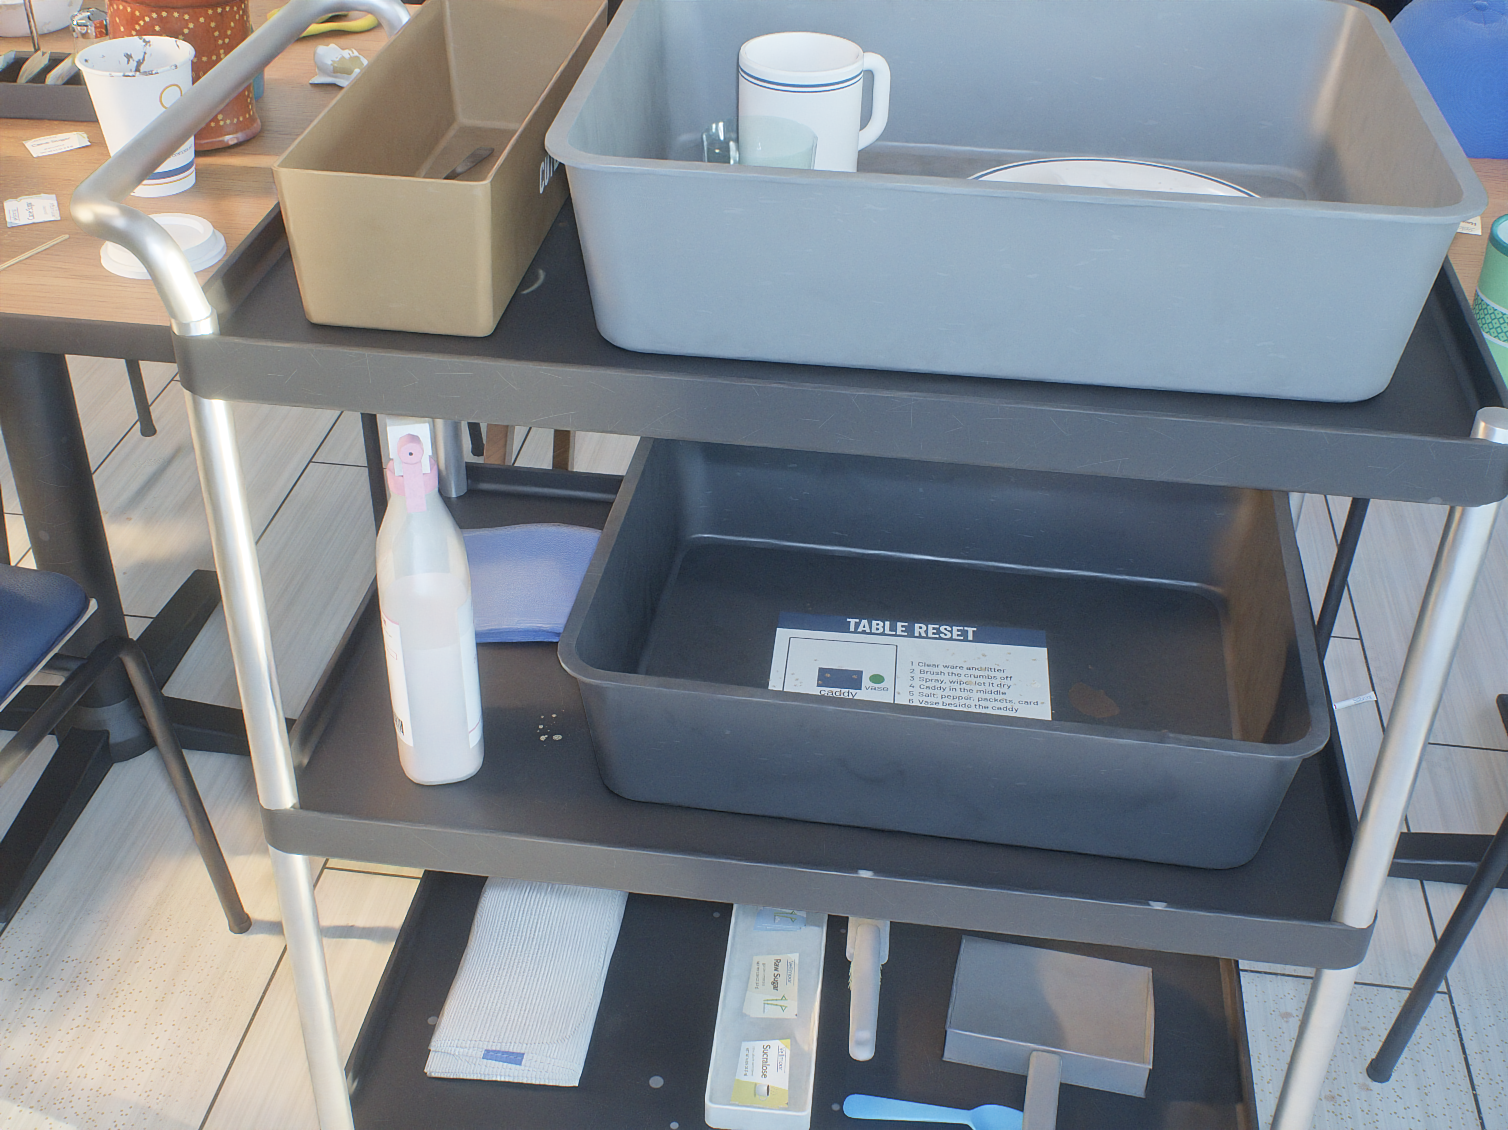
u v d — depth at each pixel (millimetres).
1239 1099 1462
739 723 1156
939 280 962
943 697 1318
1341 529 2453
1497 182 1545
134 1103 1622
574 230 1160
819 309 983
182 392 2706
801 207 942
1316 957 1130
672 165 930
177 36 1478
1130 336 971
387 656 1190
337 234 1000
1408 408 985
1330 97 1208
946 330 982
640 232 964
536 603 1390
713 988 1552
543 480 1547
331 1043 1322
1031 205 926
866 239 950
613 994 1544
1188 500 1410
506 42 1269
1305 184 1229
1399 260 922
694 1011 1530
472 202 976
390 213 987
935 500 1442
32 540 1853
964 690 1326
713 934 1604
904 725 1134
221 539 1060
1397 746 1032
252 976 1749
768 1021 1519
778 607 1410
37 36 1636
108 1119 1607
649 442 1385
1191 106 1234
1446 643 986
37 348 1297
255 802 1956
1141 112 1240
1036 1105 1411
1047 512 1433
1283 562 1268
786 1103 1438
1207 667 1356
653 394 961
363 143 1118
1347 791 1218
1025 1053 1465
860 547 1472
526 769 1253
